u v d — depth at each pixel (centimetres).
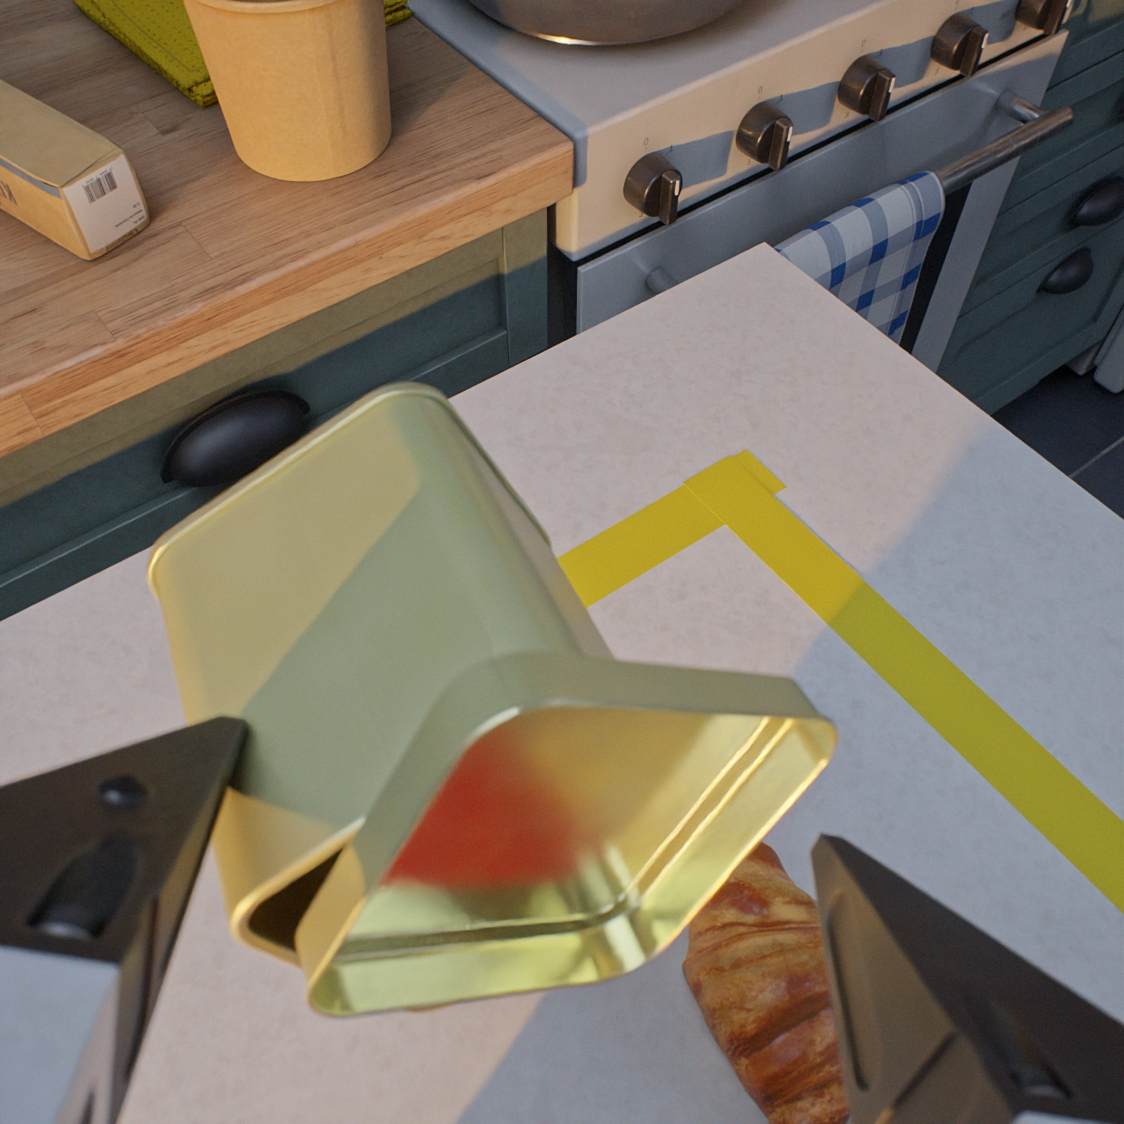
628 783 16.9
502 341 78.6
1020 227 123.1
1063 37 95.3
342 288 63.0
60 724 48.8
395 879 16.0
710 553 54.7
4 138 58.4
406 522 17.7
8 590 65.4
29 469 60.6
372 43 60.0
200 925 43.6
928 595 53.2
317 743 15.9
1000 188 107.2
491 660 13.3
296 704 16.5
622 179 72.9
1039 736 48.8
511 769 15.3
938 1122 13.1
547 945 18.9
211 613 18.4
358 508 18.3
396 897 16.4
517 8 70.6
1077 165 119.6
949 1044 13.2
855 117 84.9
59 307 57.5
